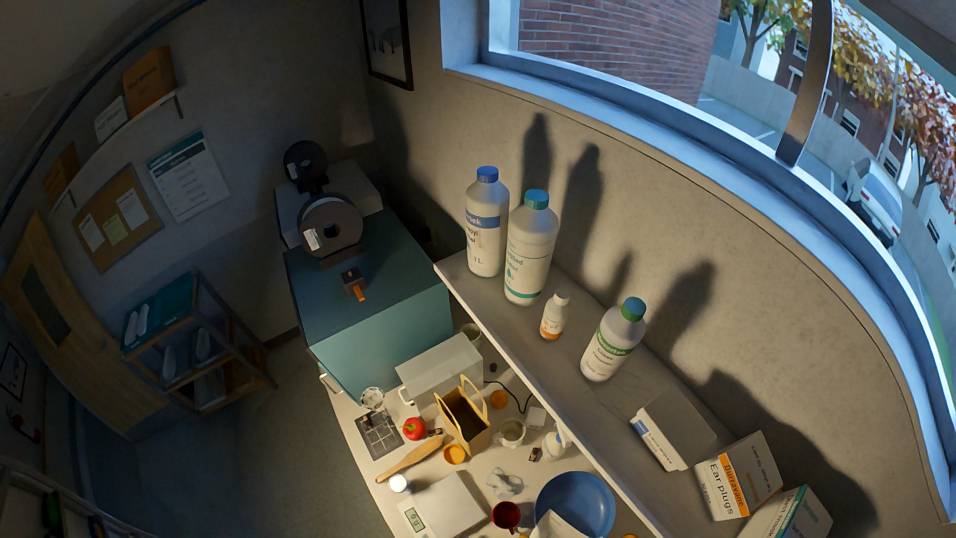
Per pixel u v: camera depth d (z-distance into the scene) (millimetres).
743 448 330
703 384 470
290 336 2138
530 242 499
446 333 1080
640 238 481
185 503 1168
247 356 1818
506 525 819
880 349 166
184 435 1512
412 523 791
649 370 532
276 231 1599
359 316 803
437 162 1035
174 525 1003
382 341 900
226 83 943
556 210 635
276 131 1260
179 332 1476
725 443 424
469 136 787
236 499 1316
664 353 532
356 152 1612
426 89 861
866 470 157
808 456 287
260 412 1746
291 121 1277
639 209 457
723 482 327
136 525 768
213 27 711
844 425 223
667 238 434
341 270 917
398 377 1086
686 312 455
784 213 295
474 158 818
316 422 1749
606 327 424
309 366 2016
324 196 840
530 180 662
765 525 259
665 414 407
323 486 1484
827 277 233
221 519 1191
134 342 984
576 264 657
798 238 261
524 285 579
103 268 868
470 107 718
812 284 255
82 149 443
